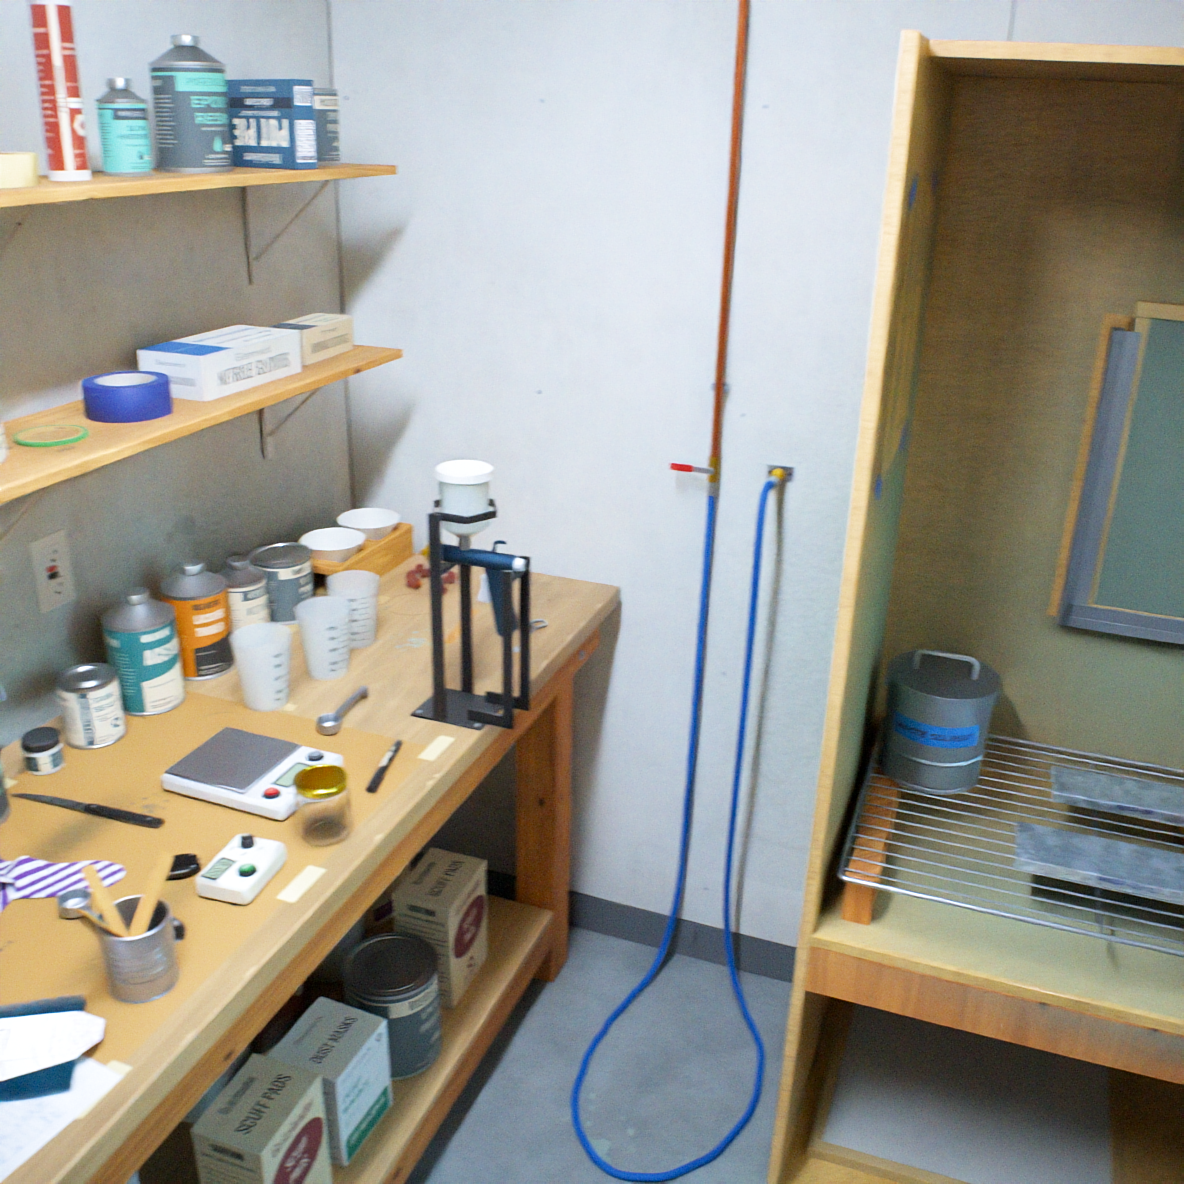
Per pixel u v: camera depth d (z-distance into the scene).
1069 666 1.887
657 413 2.157
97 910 1.312
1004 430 1.792
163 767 1.604
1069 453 1.768
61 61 1.370
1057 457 1.777
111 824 1.472
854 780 1.855
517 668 1.923
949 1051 2.075
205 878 1.330
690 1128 2.144
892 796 1.778
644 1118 2.164
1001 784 1.960
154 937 1.160
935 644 1.957
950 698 1.703
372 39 2.092
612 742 2.458
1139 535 1.751
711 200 1.982
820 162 1.896
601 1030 2.357
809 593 2.178
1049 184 1.645
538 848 2.379
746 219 1.973
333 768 1.456
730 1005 2.453
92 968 1.222
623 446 2.206
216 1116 1.607
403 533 2.336
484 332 2.224
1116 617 1.798
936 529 1.886
